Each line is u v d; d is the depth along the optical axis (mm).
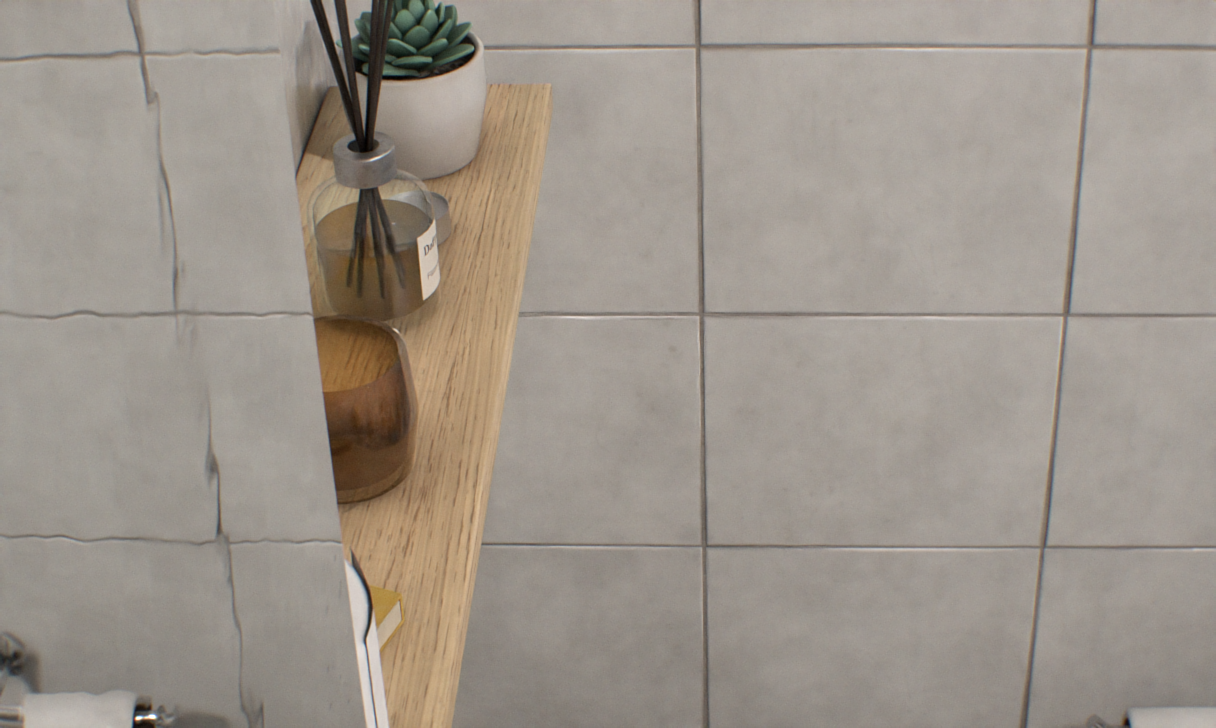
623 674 1698
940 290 1487
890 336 1510
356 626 766
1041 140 1418
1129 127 1408
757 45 1396
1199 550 1597
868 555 1618
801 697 1700
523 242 1170
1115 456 1554
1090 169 1427
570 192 1463
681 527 1614
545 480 1597
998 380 1524
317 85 1308
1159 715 1593
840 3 1373
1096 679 1672
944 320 1500
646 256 1487
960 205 1449
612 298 1507
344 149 1070
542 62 1410
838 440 1561
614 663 1692
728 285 1495
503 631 1681
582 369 1541
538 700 1719
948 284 1483
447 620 916
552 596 1659
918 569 1622
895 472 1574
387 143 1074
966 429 1549
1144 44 1374
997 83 1397
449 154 1221
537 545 1634
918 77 1399
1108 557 1605
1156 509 1578
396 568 945
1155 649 1652
